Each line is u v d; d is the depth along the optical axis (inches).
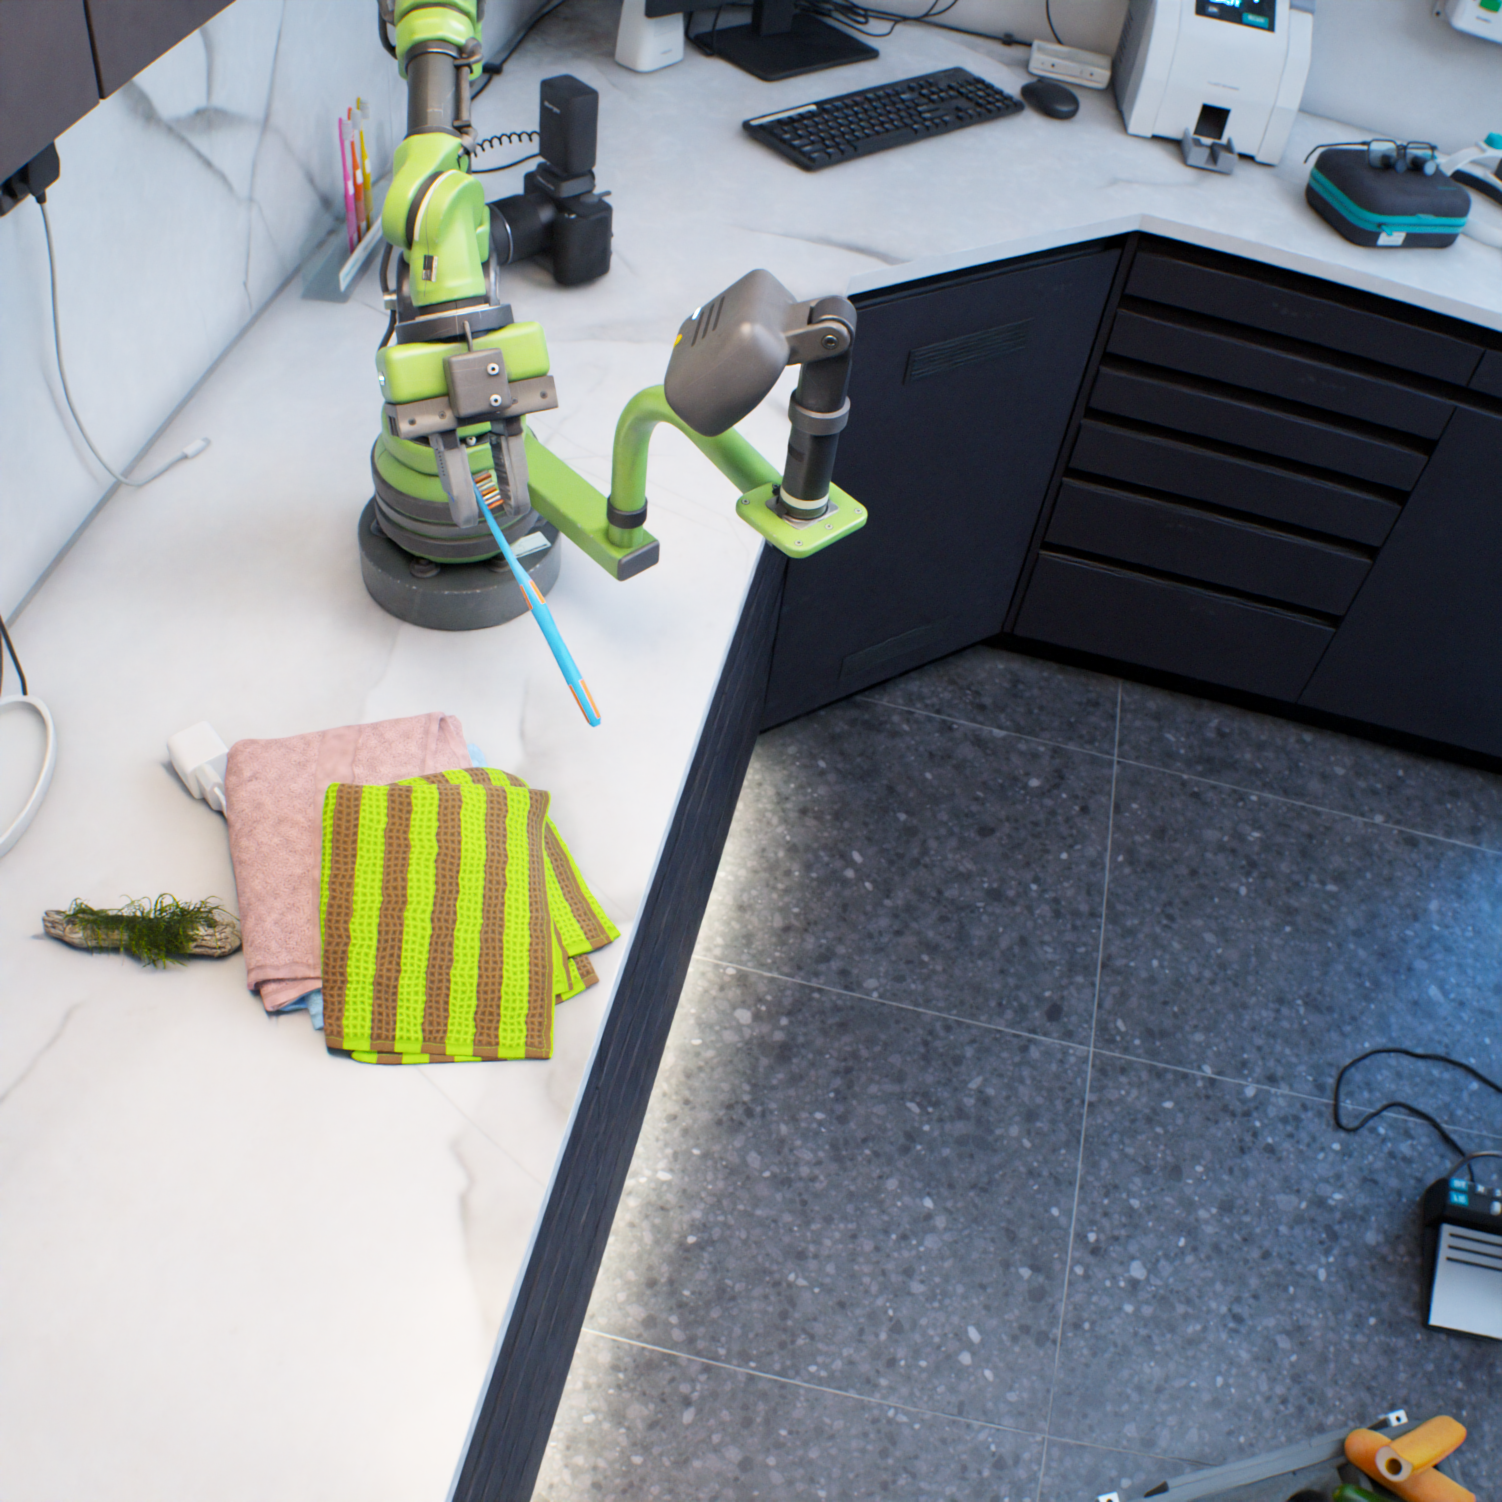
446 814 38.72
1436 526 82.98
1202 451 84.72
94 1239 33.34
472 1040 37.79
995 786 94.88
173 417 53.51
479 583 46.45
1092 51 85.23
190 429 53.23
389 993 37.29
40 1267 32.68
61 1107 35.46
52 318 43.71
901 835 91.55
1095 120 79.01
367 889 37.15
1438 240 73.33
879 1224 74.80
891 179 70.98
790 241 65.75
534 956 38.73
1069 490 88.08
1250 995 86.12
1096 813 94.23
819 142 71.37
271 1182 34.91
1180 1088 81.57
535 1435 55.55
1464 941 90.23
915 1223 75.00
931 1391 69.18
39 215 41.22
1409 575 86.31
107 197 44.67
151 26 22.72
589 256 59.94
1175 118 76.72
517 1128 36.61
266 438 53.19
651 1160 76.00
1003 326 74.01
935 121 74.39
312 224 61.04
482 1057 37.67
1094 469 86.40
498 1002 38.07
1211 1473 61.68
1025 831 92.70
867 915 87.42
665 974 64.99
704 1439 66.72
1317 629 91.57
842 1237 74.16
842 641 88.30
